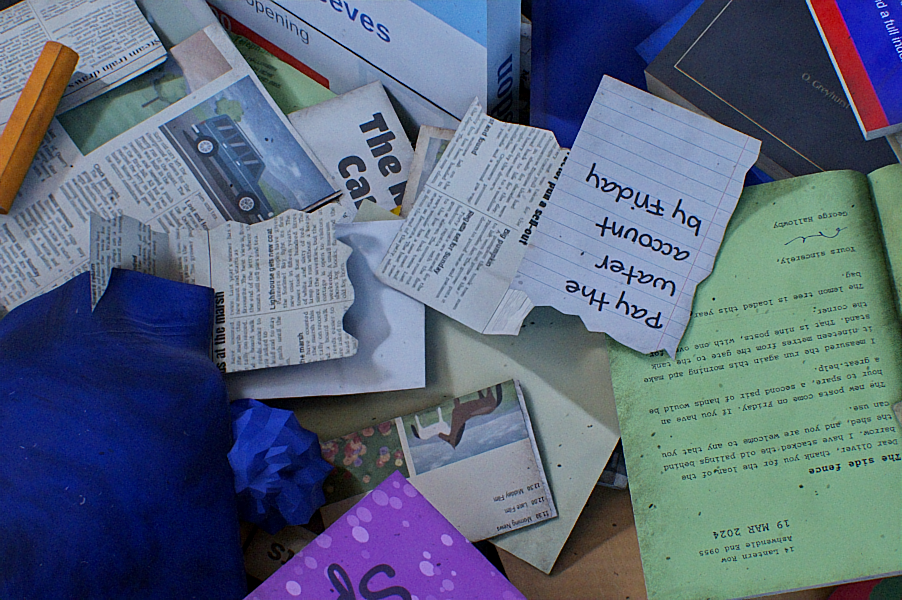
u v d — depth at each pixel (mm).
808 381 1093
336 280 1193
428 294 1193
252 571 1187
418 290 1195
